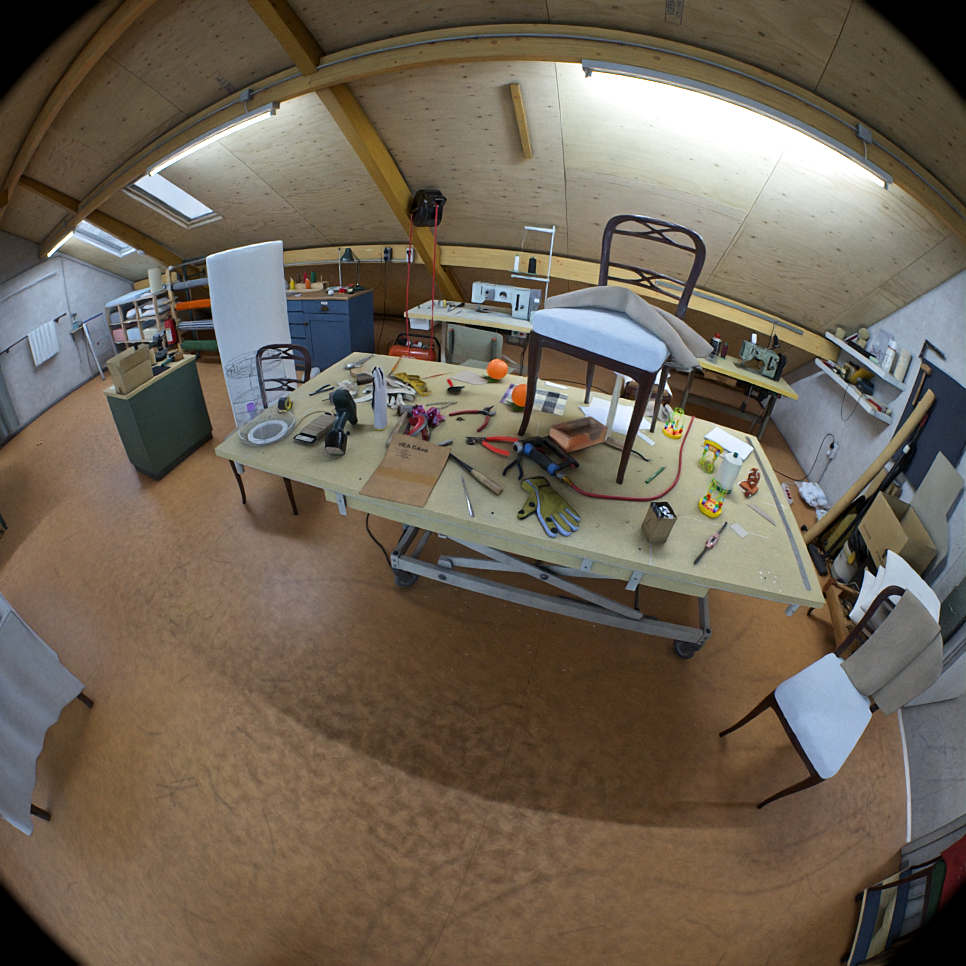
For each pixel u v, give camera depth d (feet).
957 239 1.963
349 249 10.193
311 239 11.160
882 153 1.836
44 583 4.768
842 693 3.066
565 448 4.696
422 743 4.353
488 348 8.645
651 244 8.164
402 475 4.197
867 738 3.585
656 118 4.157
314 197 8.526
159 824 2.545
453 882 2.923
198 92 3.505
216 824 2.888
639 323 3.925
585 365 14.854
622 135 4.878
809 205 4.331
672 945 1.945
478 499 3.994
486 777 4.047
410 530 6.211
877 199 2.962
